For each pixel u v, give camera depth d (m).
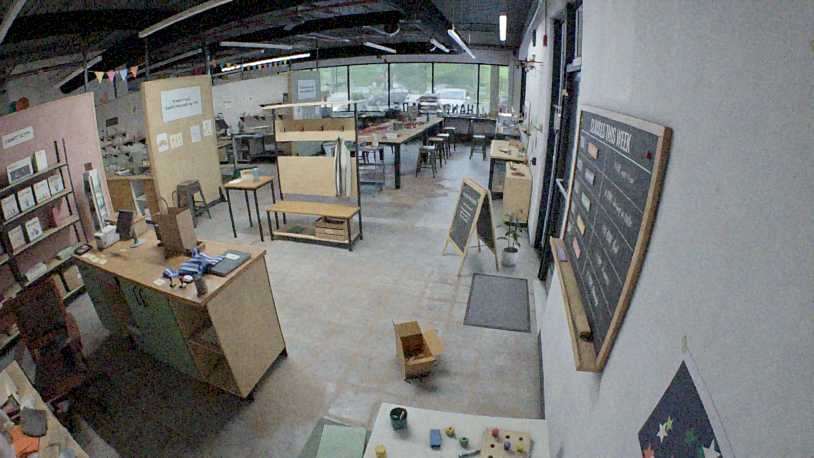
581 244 1.713
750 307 0.413
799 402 0.237
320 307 3.152
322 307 3.153
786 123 0.315
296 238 4.509
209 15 3.306
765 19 0.301
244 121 9.122
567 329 1.829
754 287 0.410
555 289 2.348
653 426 0.670
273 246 4.286
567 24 2.478
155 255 2.062
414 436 1.428
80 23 2.018
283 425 1.948
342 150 3.899
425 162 8.139
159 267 1.913
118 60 3.931
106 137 5.074
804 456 0.187
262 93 8.625
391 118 11.698
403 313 3.103
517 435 1.377
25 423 0.636
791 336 0.292
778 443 0.251
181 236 2.060
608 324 1.151
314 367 2.456
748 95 0.411
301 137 4.085
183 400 1.990
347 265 3.877
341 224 4.099
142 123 4.818
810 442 0.186
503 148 6.251
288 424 1.961
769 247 0.376
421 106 11.983
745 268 0.443
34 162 2.184
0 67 2.642
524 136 6.672
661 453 0.588
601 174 1.431
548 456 1.285
